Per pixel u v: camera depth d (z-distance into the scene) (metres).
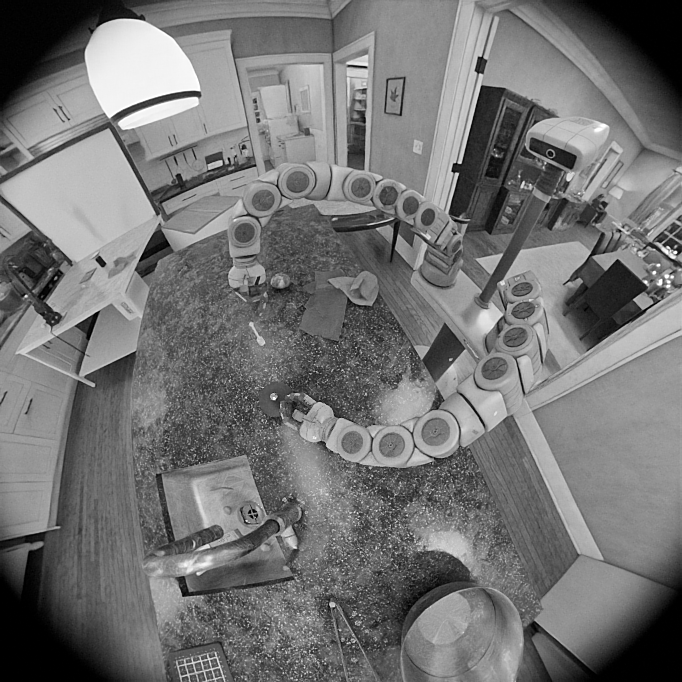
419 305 1.962
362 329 0.730
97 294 1.002
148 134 1.256
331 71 1.572
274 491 0.478
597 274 1.437
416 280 0.954
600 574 0.542
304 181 0.362
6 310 0.903
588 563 0.647
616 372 0.600
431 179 1.403
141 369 0.646
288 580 0.347
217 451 0.523
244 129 1.901
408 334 1.804
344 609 0.304
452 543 0.388
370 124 1.646
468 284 0.918
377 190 0.433
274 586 0.332
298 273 0.870
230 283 0.485
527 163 1.831
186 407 0.584
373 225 1.373
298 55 1.320
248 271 0.471
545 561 0.775
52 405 1.078
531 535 0.901
